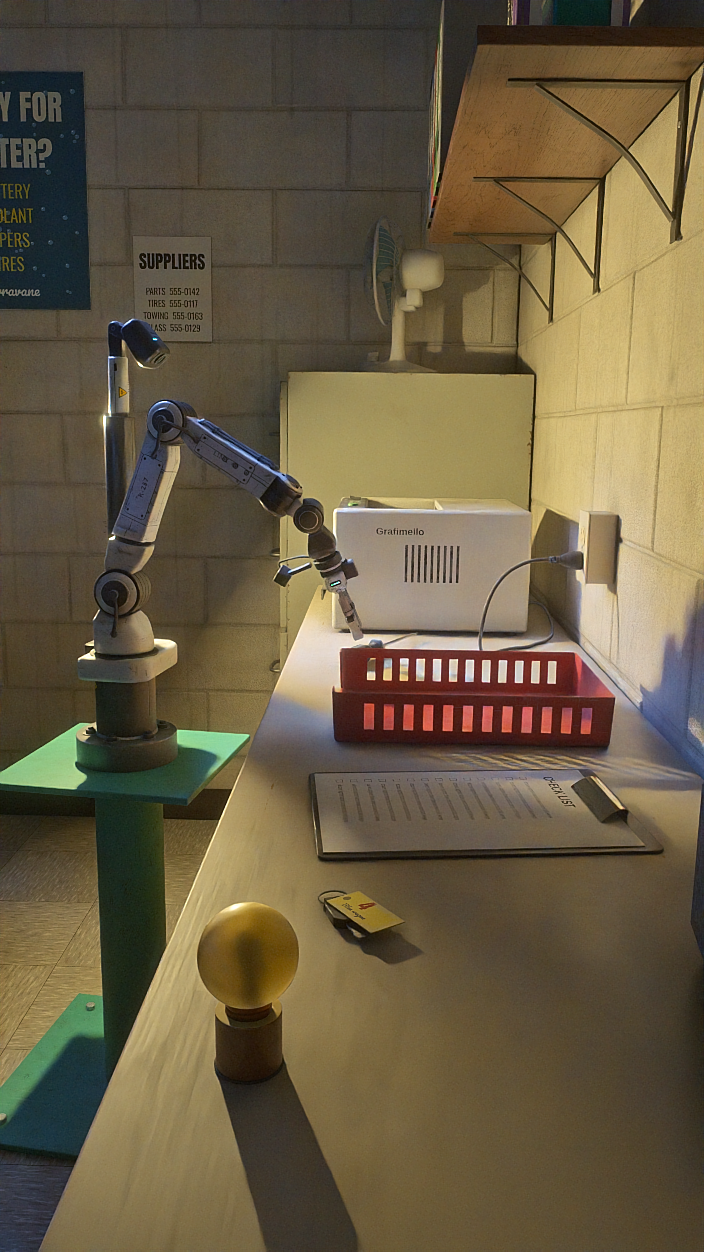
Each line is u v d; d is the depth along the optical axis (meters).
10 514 2.893
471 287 2.747
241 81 2.661
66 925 2.392
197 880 0.842
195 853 2.813
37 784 1.572
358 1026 0.638
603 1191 0.500
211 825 3.015
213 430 1.568
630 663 1.464
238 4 2.625
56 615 2.947
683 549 1.220
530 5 1.366
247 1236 0.469
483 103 1.321
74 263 2.754
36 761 1.681
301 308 2.768
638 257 1.461
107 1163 0.514
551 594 2.152
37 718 3.008
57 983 2.141
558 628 1.969
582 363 1.857
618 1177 0.510
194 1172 0.509
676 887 0.842
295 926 0.766
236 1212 0.483
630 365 1.498
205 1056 0.605
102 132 2.693
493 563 1.859
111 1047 1.768
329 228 2.726
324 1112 0.556
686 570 1.216
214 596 2.925
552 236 2.182
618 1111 0.560
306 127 2.680
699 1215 0.485
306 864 0.877
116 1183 0.501
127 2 2.630
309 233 2.729
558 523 2.084
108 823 1.682
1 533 2.904
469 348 2.777
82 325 2.788
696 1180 0.508
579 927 0.771
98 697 1.661
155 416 1.563
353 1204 0.490
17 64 2.665
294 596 2.523
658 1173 0.513
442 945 0.741
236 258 2.746
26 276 2.764
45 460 2.862
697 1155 0.526
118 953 1.723
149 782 1.589
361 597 1.877
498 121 1.396
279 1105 0.561
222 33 2.640
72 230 2.738
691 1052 0.615
